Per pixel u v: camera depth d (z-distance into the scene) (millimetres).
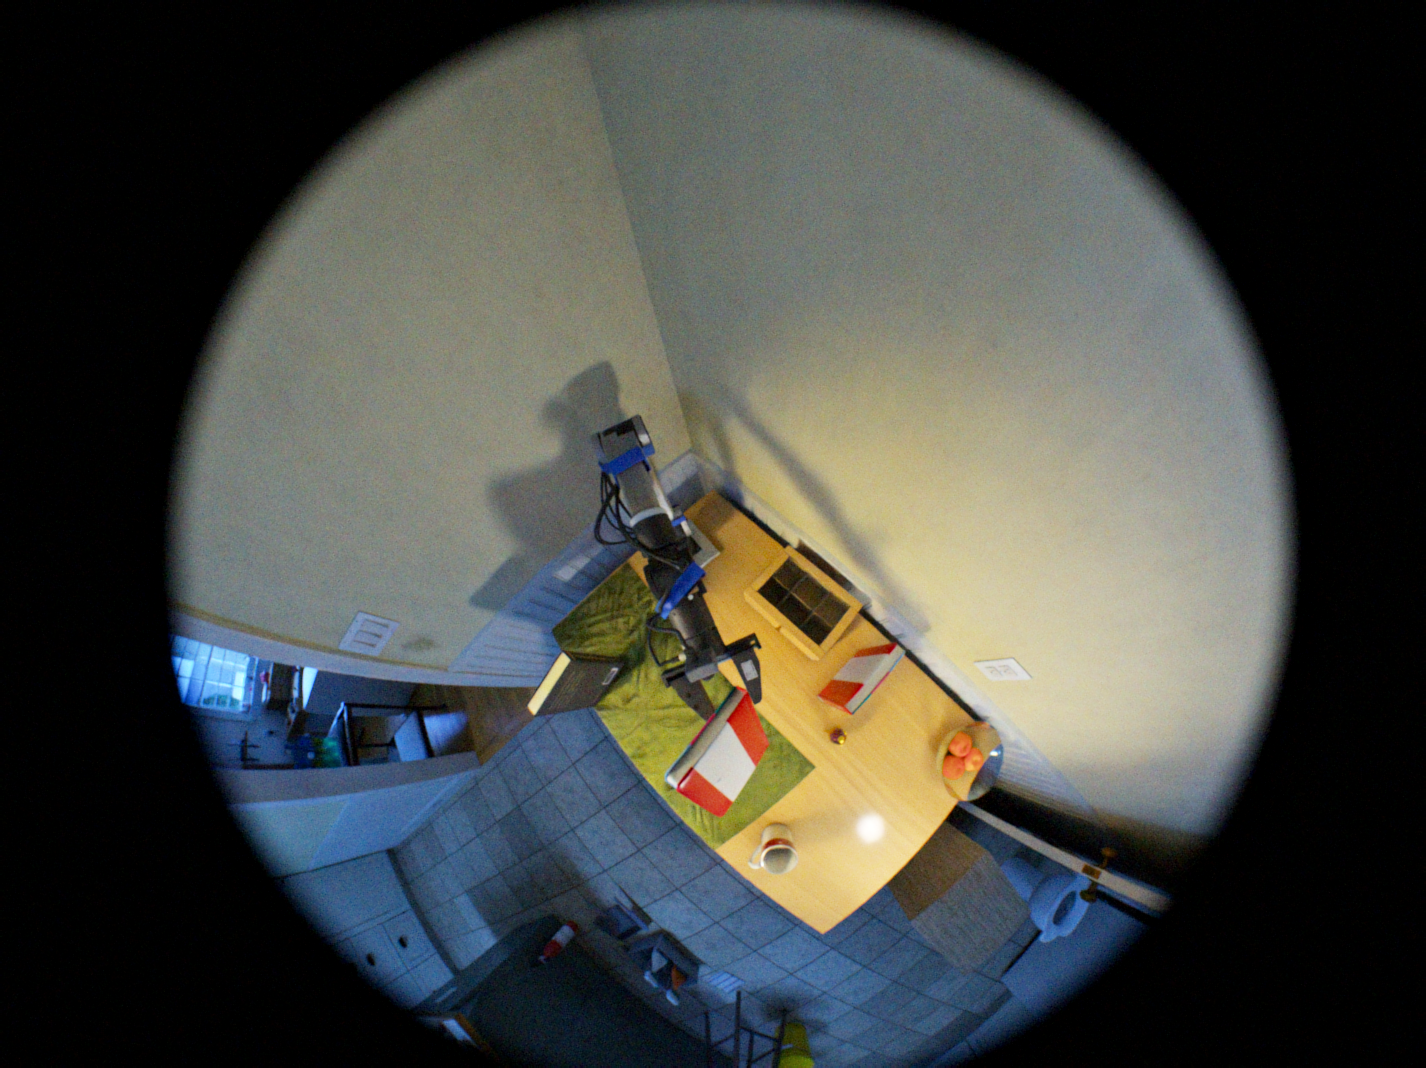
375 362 154
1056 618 216
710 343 418
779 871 332
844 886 337
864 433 330
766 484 653
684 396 637
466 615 554
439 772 773
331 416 133
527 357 344
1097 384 82
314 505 152
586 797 1017
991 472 215
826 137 76
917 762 463
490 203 126
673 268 319
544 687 415
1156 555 80
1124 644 128
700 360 477
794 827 434
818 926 284
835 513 515
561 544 703
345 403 144
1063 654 220
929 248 116
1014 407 156
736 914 677
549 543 666
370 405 180
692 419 700
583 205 207
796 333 288
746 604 694
